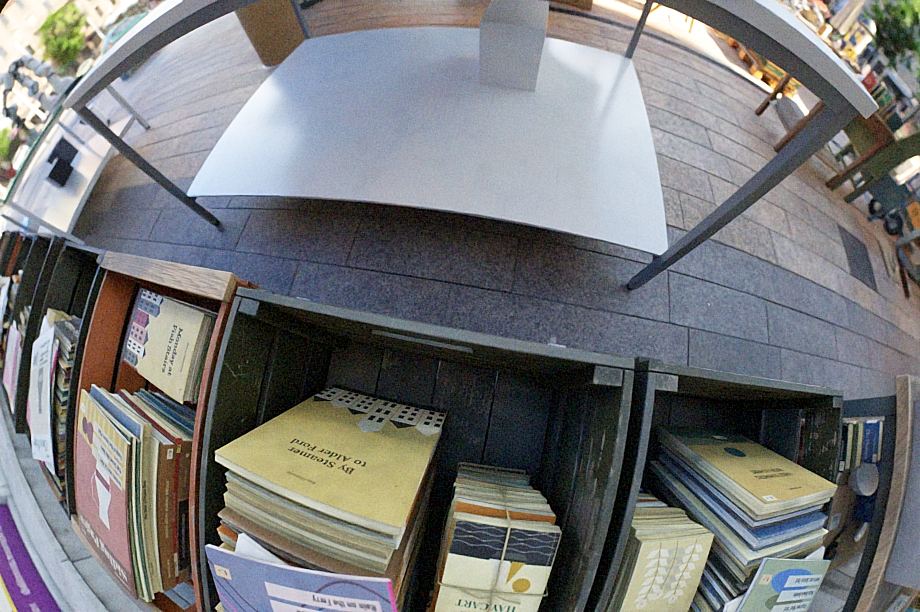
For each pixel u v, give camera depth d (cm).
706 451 35.5
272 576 16.1
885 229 119.9
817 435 27.1
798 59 15.4
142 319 29.8
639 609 20.1
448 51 104.2
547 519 27.3
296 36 131.9
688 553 21.7
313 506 21.2
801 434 42.5
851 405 27.4
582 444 32.5
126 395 28.5
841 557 32.3
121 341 35.5
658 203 82.3
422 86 96.2
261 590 15.6
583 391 35.3
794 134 106.7
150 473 22.7
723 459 32.4
